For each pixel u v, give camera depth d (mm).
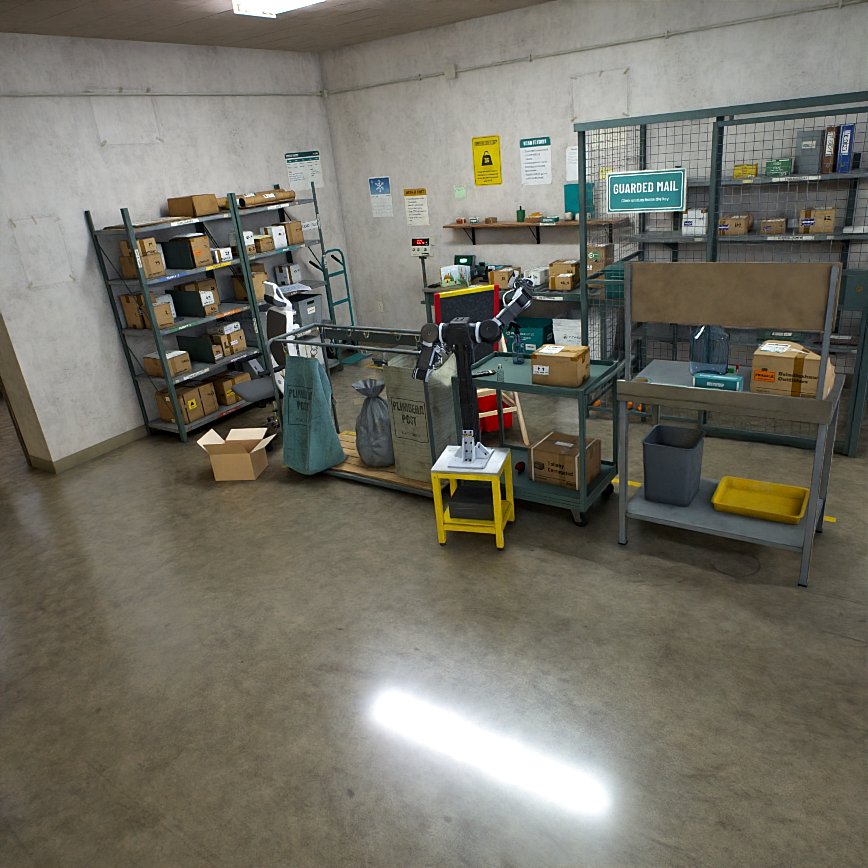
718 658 2833
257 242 6115
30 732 2826
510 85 6015
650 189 4438
